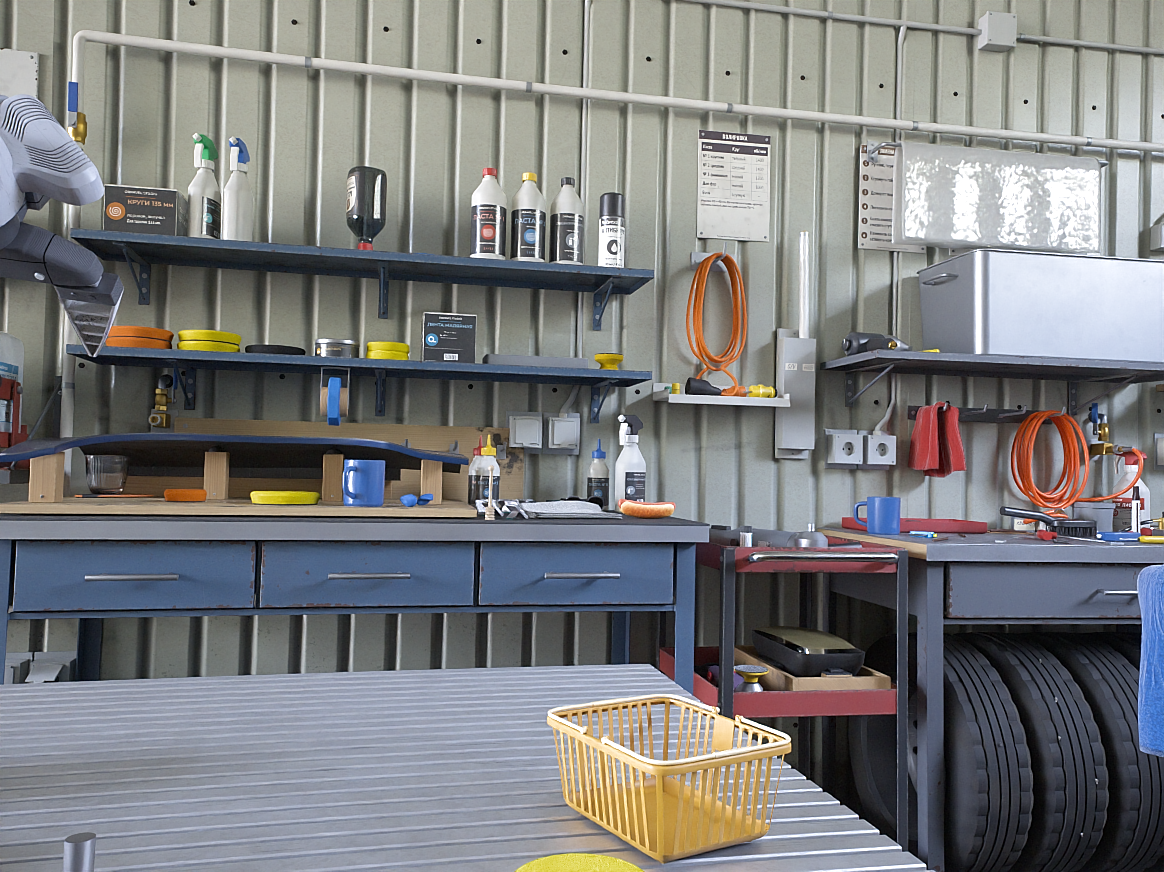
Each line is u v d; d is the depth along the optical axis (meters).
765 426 2.603
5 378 2.035
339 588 1.802
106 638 2.249
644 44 2.568
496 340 2.465
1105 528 2.653
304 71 2.384
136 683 1.231
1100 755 2.126
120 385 2.273
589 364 2.508
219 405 2.316
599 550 1.907
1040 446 2.780
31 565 1.698
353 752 0.949
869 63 2.702
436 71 2.451
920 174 2.616
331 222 2.385
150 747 0.960
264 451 2.184
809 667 2.088
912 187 2.609
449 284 2.451
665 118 2.586
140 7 2.312
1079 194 2.716
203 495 1.927
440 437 2.403
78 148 0.596
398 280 2.417
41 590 1.699
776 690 2.122
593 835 0.757
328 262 2.295
